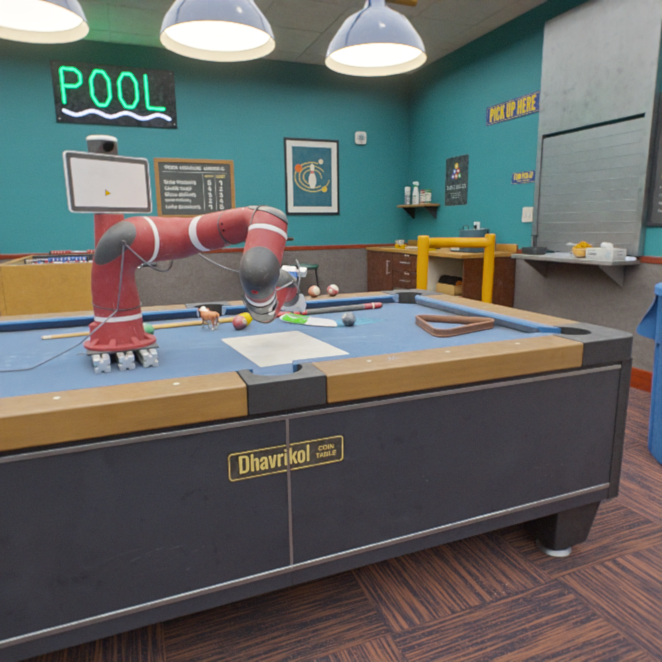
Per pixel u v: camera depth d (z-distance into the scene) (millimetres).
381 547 1418
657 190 3355
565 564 1769
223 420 1186
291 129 5643
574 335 1630
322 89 5691
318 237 5976
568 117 3907
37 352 1686
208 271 5582
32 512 1068
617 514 2066
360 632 1485
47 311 3622
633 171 3464
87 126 4924
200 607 1248
